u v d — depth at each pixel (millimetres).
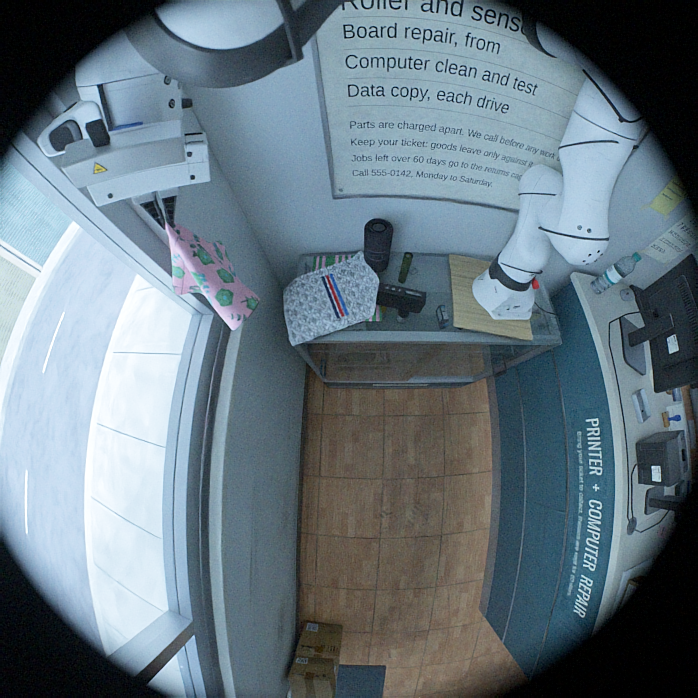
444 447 1218
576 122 127
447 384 1223
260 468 691
